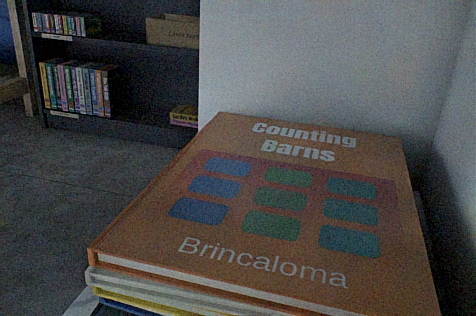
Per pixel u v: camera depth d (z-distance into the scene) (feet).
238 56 1.606
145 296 0.806
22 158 4.920
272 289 0.736
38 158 4.943
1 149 5.102
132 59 5.684
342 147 1.324
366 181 1.125
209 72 1.662
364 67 1.504
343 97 1.565
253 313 0.776
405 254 0.848
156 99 5.833
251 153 1.244
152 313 0.865
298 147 1.304
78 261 3.361
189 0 5.168
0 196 4.156
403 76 1.482
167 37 4.818
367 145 1.351
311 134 1.409
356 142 1.368
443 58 1.426
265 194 1.032
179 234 0.865
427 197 1.492
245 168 1.153
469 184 1.082
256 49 1.578
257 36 1.557
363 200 1.033
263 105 1.659
